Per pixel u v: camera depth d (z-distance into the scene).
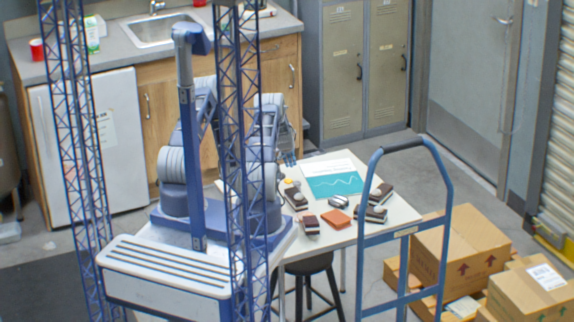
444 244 2.978
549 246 4.262
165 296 2.435
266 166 2.578
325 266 3.480
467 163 5.057
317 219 3.129
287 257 3.034
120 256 2.507
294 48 4.668
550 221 4.212
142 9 4.792
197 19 4.677
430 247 3.755
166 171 2.668
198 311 2.408
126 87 4.309
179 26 2.337
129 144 4.456
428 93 5.279
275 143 2.764
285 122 3.039
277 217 2.628
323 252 3.094
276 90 4.737
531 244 4.319
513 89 4.365
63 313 3.912
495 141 4.724
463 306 3.717
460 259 3.682
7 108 4.374
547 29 3.899
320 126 5.160
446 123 5.161
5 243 4.414
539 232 4.296
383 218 3.174
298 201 3.272
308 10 4.938
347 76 5.084
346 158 3.619
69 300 4.000
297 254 3.047
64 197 4.427
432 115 5.292
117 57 4.243
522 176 4.476
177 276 2.417
